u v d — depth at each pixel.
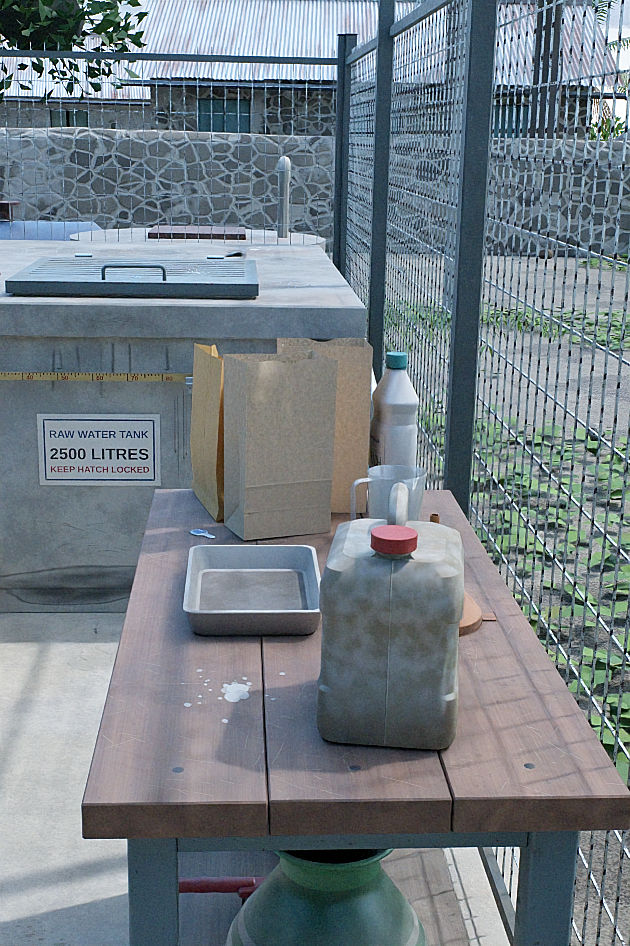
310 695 1.426
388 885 1.595
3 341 3.518
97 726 3.039
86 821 1.191
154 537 1.971
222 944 1.842
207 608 1.670
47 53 5.269
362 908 1.540
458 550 1.330
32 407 3.574
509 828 1.223
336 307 3.521
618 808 1.224
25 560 3.697
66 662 3.401
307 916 1.532
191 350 3.557
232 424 1.962
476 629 1.624
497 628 1.633
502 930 2.288
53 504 3.656
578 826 1.227
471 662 1.525
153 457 3.631
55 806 2.676
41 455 3.610
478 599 1.734
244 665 1.502
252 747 1.302
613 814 1.226
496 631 1.623
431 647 1.266
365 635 1.271
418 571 1.255
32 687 3.244
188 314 3.499
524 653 1.555
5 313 3.467
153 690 1.430
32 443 3.602
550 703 1.418
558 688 1.457
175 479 3.658
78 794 2.726
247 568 1.818
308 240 6.414
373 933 1.536
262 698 1.418
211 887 1.871
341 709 1.293
